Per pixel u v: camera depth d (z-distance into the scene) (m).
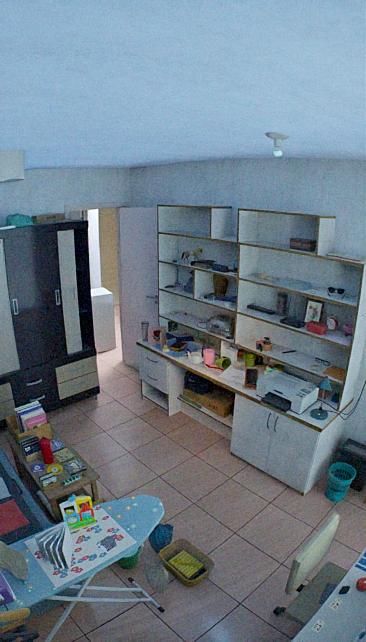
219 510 2.624
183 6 0.464
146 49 0.666
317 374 2.717
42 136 1.686
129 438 3.512
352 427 2.853
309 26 0.494
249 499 2.724
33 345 3.470
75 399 3.941
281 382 2.794
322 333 2.662
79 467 2.404
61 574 1.233
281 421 2.716
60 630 1.590
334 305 2.767
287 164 2.768
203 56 0.711
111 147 2.342
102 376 4.728
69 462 2.447
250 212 3.024
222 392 3.733
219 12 0.482
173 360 3.528
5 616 0.470
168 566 2.044
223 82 0.913
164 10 0.479
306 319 2.884
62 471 2.363
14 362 3.397
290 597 1.830
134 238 4.312
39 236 3.226
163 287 3.979
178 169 3.705
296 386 2.728
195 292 3.563
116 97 1.074
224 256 3.522
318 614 1.106
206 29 0.559
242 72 0.812
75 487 2.225
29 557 1.294
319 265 2.788
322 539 1.404
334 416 2.555
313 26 0.491
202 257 3.745
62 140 1.886
